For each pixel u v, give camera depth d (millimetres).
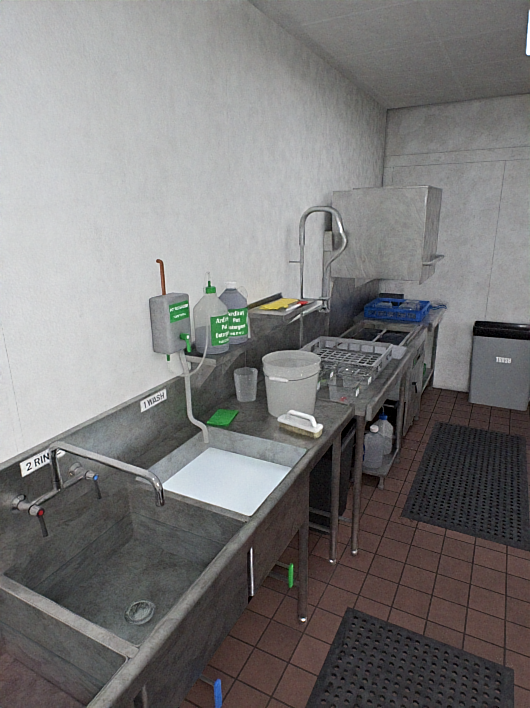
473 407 4359
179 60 1752
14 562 1243
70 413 1500
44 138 1299
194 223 1960
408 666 1879
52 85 1301
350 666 1883
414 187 2954
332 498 2324
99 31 1418
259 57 2257
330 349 3141
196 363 2042
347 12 2246
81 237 1453
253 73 2226
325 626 2081
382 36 2562
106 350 1605
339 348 3110
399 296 4558
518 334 4080
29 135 1259
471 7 2213
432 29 2474
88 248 1482
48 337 1391
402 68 3143
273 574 2107
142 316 1746
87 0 1367
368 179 4147
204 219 2020
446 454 3505
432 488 3080
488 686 1802
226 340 1972
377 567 2421
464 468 3311
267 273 2617
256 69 2246
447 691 1779
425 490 3063
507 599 2209
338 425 1994
